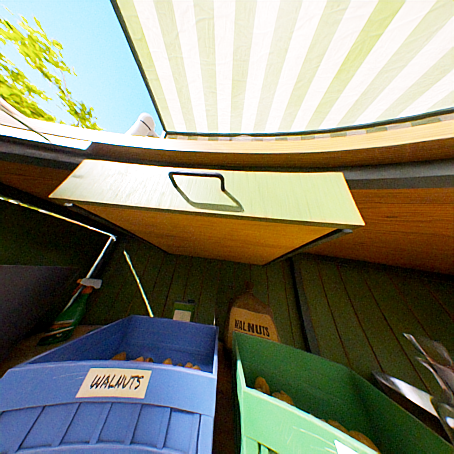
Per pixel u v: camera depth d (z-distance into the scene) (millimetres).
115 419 234
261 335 544
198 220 281
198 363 441
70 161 352
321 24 1047
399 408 343
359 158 282
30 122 355
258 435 215
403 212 416
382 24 1061
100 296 868
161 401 233
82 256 835
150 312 806
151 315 799
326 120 1432
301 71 1186
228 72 1201
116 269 934
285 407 222
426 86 1283
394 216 435
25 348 621
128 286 879
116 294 864
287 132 1516
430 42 1128
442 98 1352
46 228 697
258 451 212
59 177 487
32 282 425
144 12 1095
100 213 320
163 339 468
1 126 336
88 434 233
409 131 271
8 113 285
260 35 1061
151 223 337
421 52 1153
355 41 1097
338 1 1003
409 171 276
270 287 823
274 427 216
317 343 714
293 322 747
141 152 330
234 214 231
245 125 1516
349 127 1451
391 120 1419
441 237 511
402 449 351
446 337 737
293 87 1254
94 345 379
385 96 1306
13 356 580
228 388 436
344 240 623
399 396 534
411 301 788
